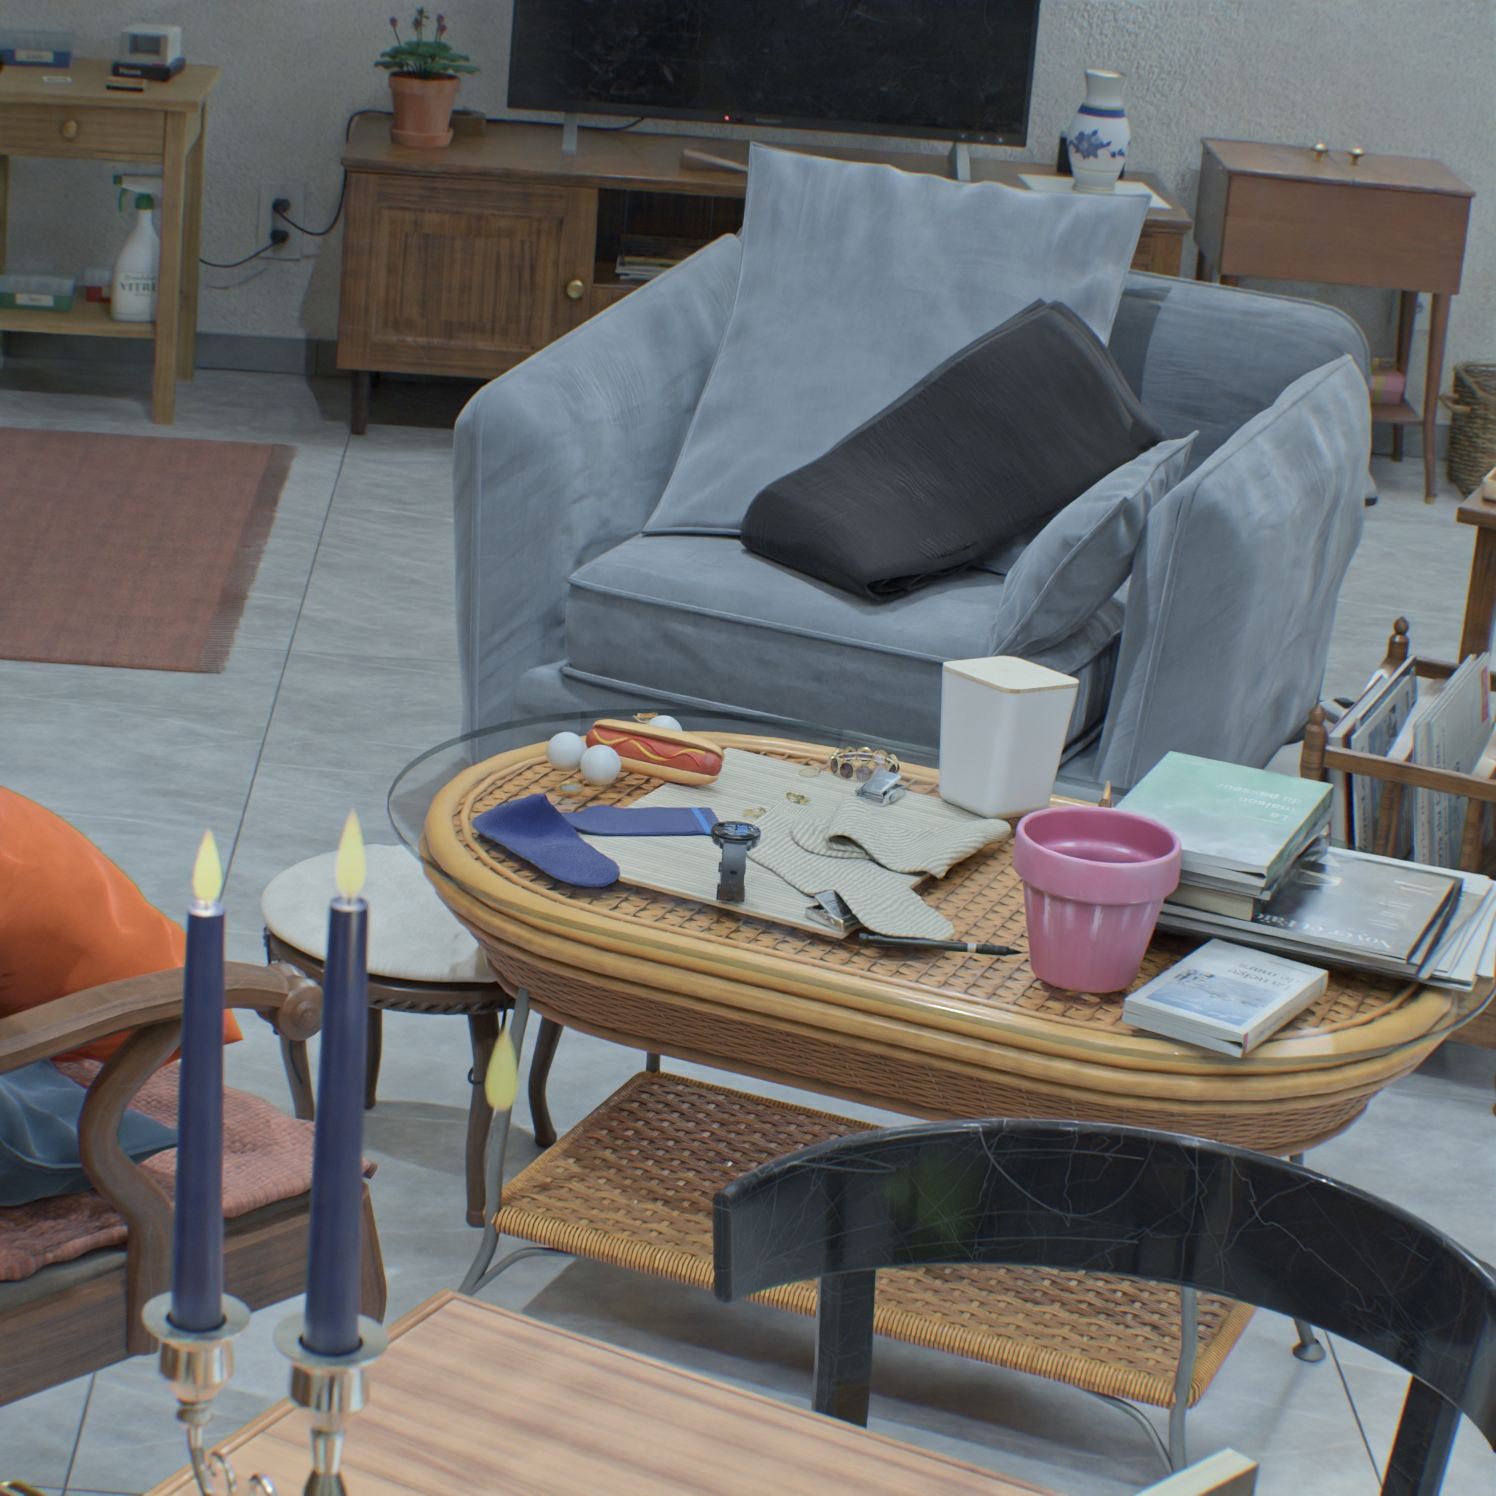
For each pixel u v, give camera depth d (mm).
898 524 4428
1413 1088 4210
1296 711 4676
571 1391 1867
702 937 3160
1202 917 3167
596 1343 1918
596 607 4465
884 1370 3474
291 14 6791
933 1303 3298
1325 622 4712
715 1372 3444
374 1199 3728
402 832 4731
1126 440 4587
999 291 4686
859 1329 2211
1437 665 4470
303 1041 3689
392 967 3563
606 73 6618
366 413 6604
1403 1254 2118
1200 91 6895
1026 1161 2207
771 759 3564
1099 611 4460
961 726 3445
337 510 6135
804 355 4667
